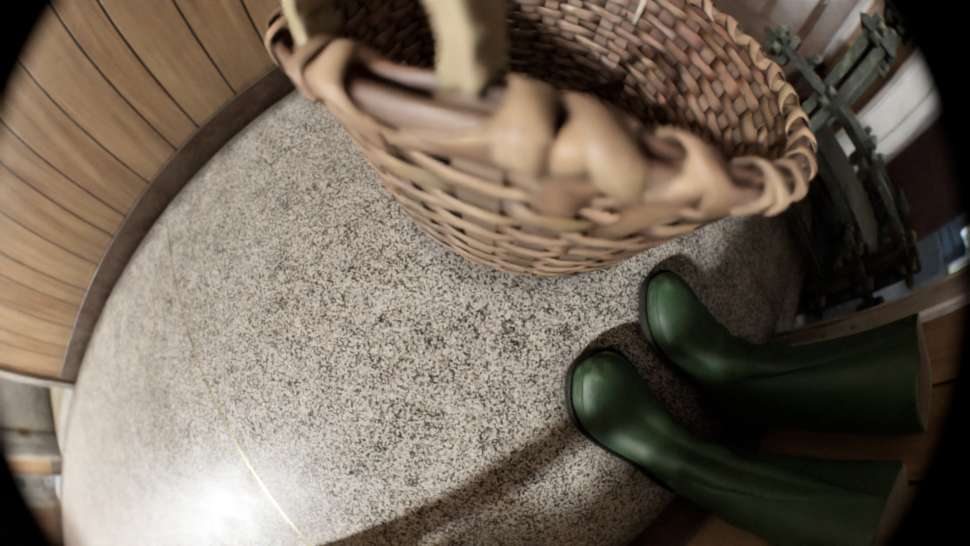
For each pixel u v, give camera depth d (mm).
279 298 380
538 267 254
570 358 360
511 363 359
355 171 444
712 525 188
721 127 224
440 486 309
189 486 265
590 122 70
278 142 472
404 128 92
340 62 79
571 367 336
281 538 262
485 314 377
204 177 457
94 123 154
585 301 382
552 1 312
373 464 316
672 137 79
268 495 286
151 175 358
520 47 403
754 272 397
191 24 217
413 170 144
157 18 146
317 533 274
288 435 321
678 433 236
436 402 344
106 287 348
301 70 86
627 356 359
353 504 295
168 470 266
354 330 369
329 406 338
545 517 293
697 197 74
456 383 351
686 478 204
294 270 393
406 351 362
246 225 417
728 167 68
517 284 389
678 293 329
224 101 410
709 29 190
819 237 432
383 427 332
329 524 281
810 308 336
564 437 329
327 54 81
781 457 112
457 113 78
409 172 148
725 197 69
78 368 276
